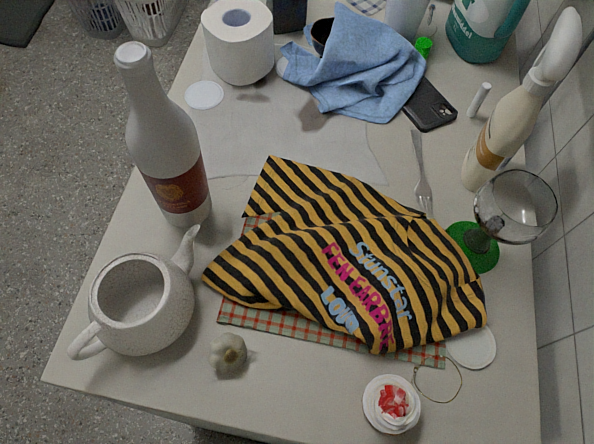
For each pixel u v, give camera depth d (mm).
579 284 575
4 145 1810
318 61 769
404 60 744
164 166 487
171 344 552
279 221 618
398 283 539
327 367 542
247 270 562
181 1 2159
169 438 1307
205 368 539
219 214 641
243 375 536
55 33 2137
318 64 769
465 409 521
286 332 558
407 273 549
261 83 765
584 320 550
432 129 722
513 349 555
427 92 748
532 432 510
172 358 544
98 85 1976
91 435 1306
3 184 1720
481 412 520
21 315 1474
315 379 535
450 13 806
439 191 666
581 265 579
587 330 540
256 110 735
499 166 599
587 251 571
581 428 515
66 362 539
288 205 641
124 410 1341
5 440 1294
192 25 2175
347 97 741
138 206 646
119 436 1307
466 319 549
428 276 551
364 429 510
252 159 688
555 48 459
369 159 688
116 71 2018
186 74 774
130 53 397
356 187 657
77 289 1521
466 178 655
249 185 666
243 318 565
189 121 489
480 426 512
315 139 709
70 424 1319
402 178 676
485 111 744
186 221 609
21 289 1518
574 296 581
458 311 556
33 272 1548
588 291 553
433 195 663
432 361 543
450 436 507
